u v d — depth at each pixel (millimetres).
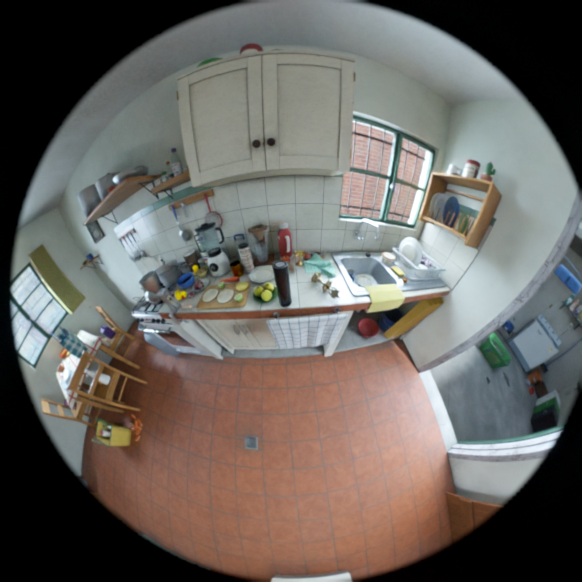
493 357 710
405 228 948
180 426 588
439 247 796
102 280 758
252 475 427
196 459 411
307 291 724
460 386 736
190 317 614
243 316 638
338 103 232
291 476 453
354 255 1037
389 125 406
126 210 462
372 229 961
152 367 932
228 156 359
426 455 382
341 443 654
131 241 635
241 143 332
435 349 856
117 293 997
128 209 467
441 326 820
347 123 295
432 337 912
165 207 597
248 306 642
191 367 1070
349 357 1260
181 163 443
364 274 1082
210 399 868
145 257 806
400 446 531
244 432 703
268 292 640
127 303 1180
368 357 1239
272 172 505
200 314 601
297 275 832
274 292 702
